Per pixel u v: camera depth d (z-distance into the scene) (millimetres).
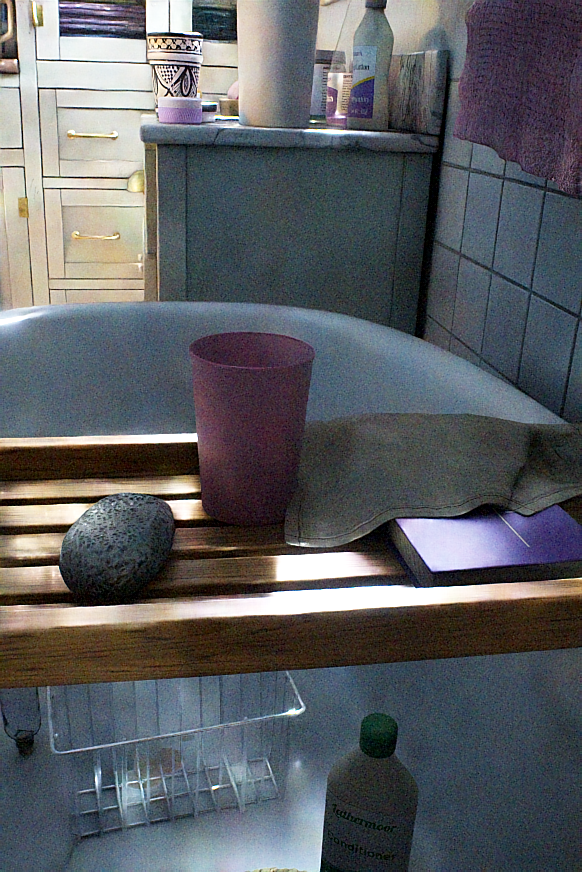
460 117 846
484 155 992
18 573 449
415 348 949
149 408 1082
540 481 536
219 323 1081
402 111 1228
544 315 854
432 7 1177
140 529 436
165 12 1883
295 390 481
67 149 1969
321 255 1177
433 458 535
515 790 717
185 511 524
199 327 1079
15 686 379
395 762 668
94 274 2088
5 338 987
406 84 1206
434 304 1182
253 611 390
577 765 632
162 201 1107
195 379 488
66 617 379
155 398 1081
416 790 675
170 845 784
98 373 1059
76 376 1049
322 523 514
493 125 769
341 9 1712
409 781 671
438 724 862
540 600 411
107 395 1067
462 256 1076
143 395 1078
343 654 403
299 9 1063
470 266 1046
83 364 1051
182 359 1080
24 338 1007
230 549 485
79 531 431
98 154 1986
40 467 563
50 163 1969
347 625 397
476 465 529
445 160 1121
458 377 872
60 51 1878
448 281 1125
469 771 795
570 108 630
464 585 440
